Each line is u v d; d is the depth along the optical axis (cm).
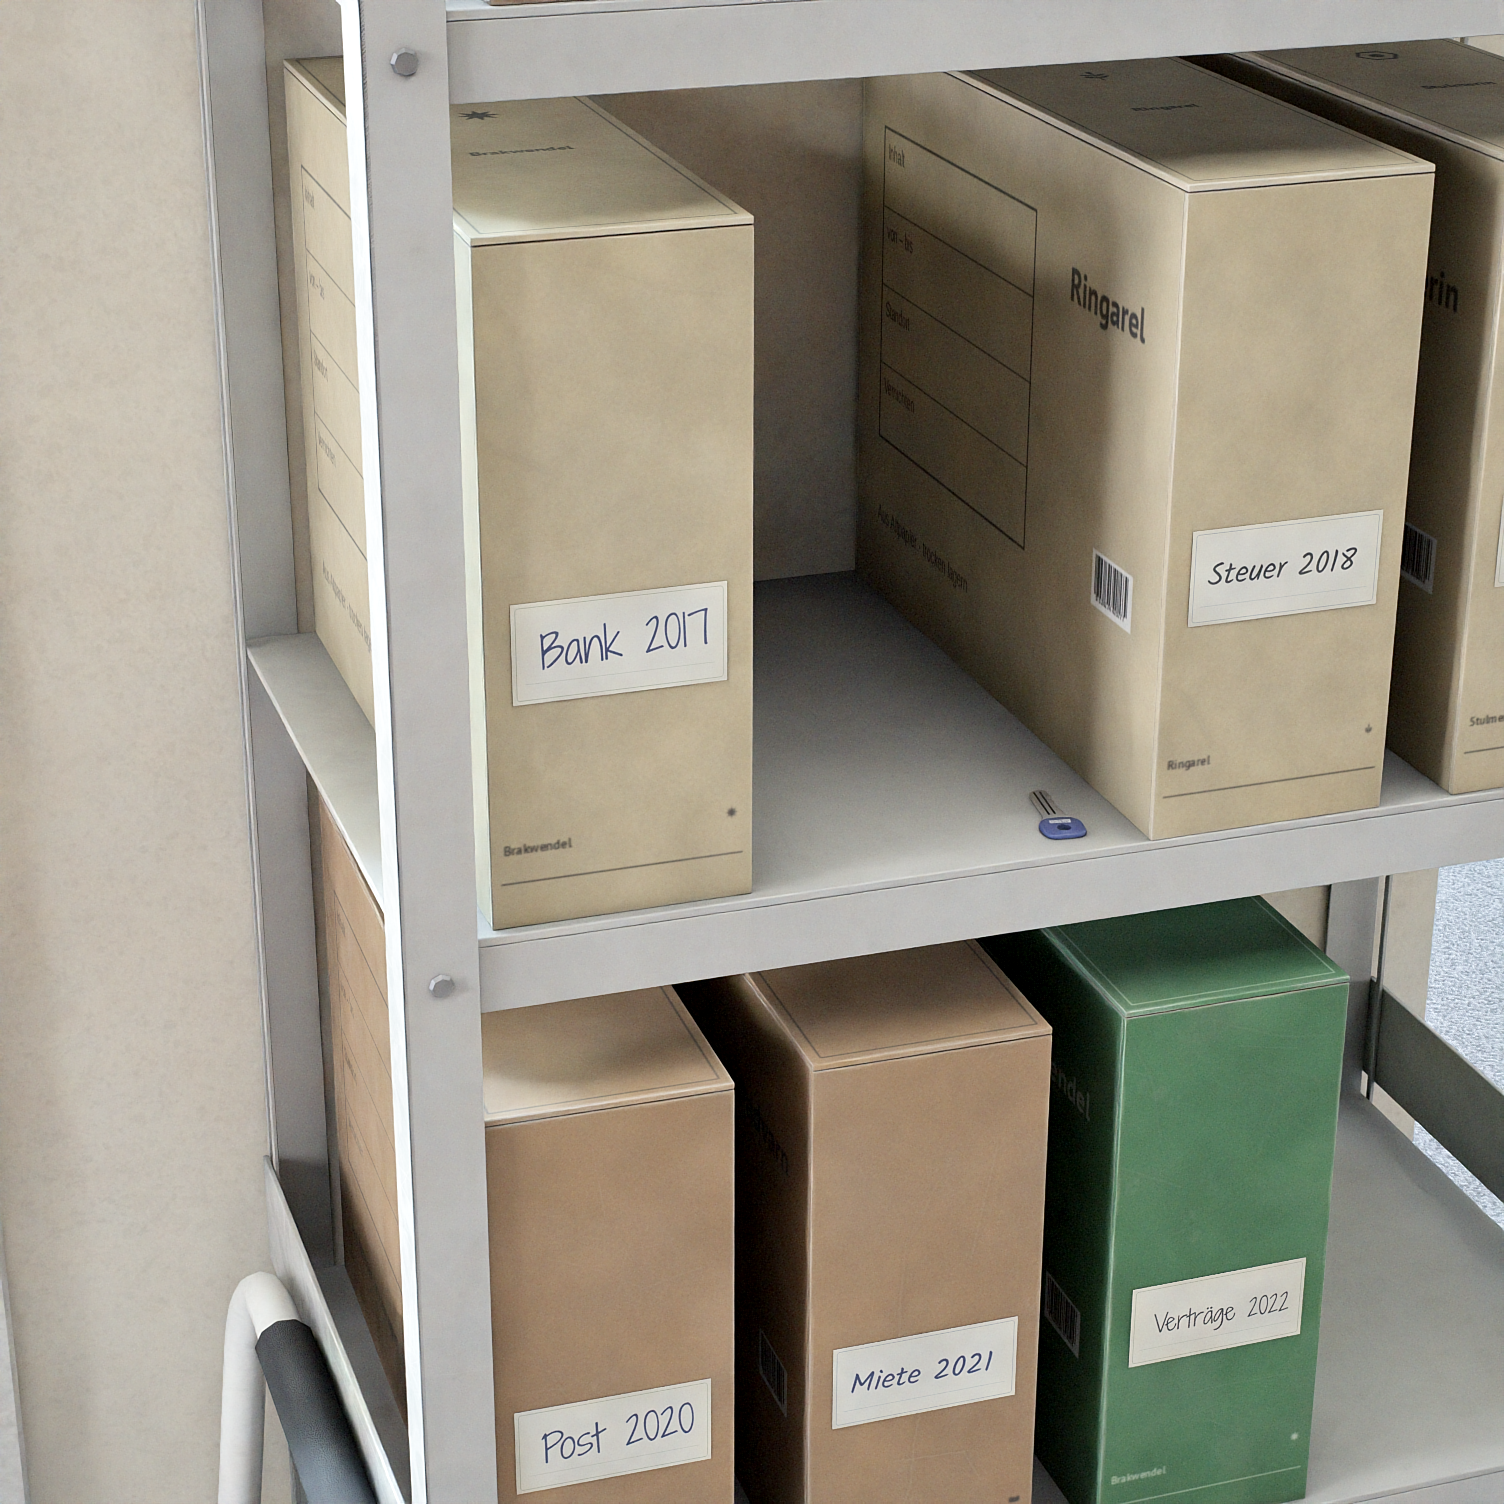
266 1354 150.2
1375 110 133.2
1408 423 126.9
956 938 129.1
